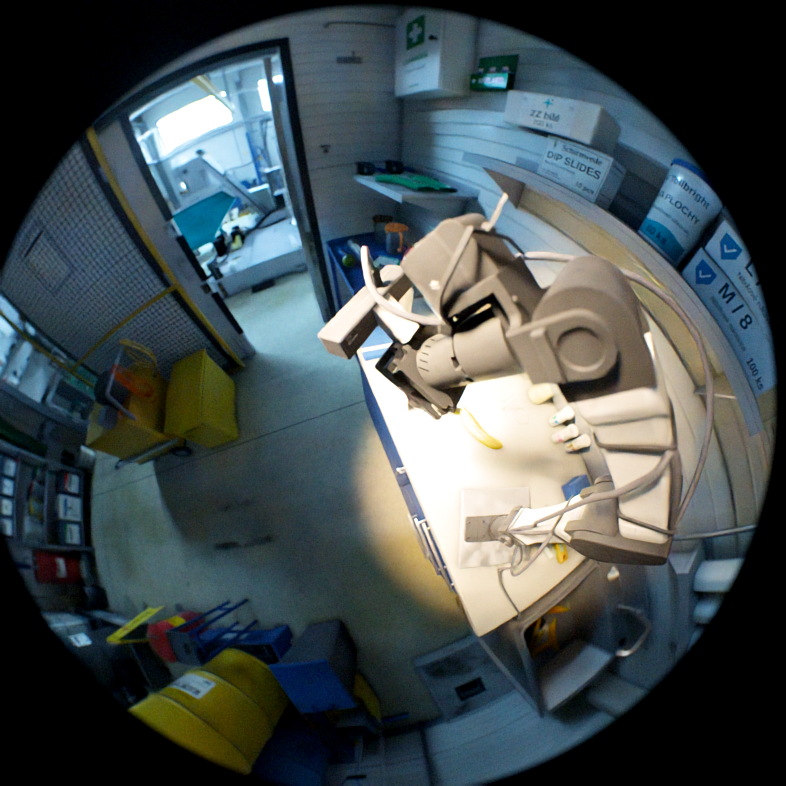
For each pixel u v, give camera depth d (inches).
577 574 16.09
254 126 118.81
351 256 38.26
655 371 2.05
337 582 43.54
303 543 47.86
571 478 20.61
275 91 12.57
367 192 38.46
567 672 9.90
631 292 2.49
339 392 66.32
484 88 7.56
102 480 49.11
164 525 46.02
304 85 12.20
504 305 4.21
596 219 7.27
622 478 3.83
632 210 6.61
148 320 39.63
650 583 8.68
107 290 23.85
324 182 33.34
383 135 26.05
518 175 10.41
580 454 21.94
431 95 12.64
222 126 98.31
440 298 5.09
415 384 8.61
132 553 38.80
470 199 23.08
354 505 52.42
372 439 59.97
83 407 55.42
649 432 2.62
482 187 21.20
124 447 38.32
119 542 39.28
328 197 36.97
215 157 133.20
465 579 17.04
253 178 187.88
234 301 89.52
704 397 5.82
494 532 17.38
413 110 19.06
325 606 40.39
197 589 38.37
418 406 12.14
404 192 21.88
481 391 26.17
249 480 54.67
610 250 11.01
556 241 16.37
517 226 20.15
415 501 32.79
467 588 16.57
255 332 78.83
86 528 36.96
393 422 24.64
